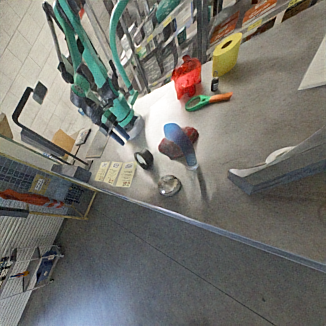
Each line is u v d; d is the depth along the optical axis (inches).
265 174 7.55
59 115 89.84
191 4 80.35
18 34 65.38
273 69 10.89
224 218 9.70
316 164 6.46
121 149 24.03
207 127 13.30
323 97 8.31
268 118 9.95
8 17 61.52
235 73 13.21
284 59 10.58
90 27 90.86
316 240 6.71
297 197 7.63
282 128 9.18
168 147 14.67
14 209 52.17
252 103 11.11
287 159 7.10
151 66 51.28
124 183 19.72
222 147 11.58
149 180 16.38
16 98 70.82
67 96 90.71
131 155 21.08
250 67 12.34
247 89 11.82
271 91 10.44
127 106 18.46
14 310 98.65
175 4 34.48
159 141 17.59
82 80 11.79
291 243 7.21
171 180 12.20
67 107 92.59
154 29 40.64
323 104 8.20
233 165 10.49
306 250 6.81
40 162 44.65
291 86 9.65
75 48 12.68
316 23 9.92
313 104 8.51
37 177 80.33
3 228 80.08
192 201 11.77
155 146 17.81
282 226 7.65
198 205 11.29
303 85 8.95
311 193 7.33
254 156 9.74
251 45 13.05
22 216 52.95
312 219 7.01
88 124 109.13
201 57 42.11
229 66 13.44
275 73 10.69
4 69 64.74
